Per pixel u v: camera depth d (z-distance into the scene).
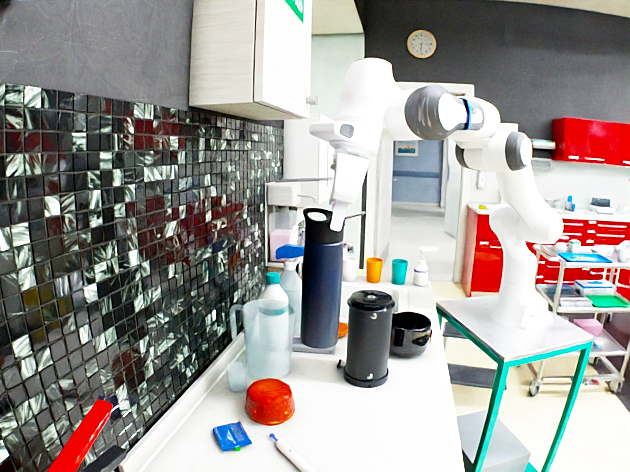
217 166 0.810
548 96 3.508
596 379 1.794
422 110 0.619
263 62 0.642
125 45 0.487
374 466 0.549
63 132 0.394
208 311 0.793
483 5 3.503
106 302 0.483
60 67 0.378
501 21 3.491
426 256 5.156
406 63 3.787
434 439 0.607
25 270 0.348
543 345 0.978
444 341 2.059
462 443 1.237
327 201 4.194
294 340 0.962
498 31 3.517
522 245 1.148
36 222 0.363
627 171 3.403
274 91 0.708
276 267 1.261
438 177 10.075
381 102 0.647
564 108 3.487
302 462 0.541
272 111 0.808
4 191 0.318
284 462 0.558
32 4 0.318
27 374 0.339
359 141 0.629
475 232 3.427
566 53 3.383
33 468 0.322
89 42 0.417
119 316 0.509
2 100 0.303
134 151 0.535
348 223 4.181
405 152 10.168
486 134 0.869
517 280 1.111
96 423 0.319
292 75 0.818
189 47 0.659
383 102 0.651
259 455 0.572
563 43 3.372
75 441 0.296
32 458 0.326
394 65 3.817
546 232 1.021
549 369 2.196
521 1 3.383
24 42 0.320
